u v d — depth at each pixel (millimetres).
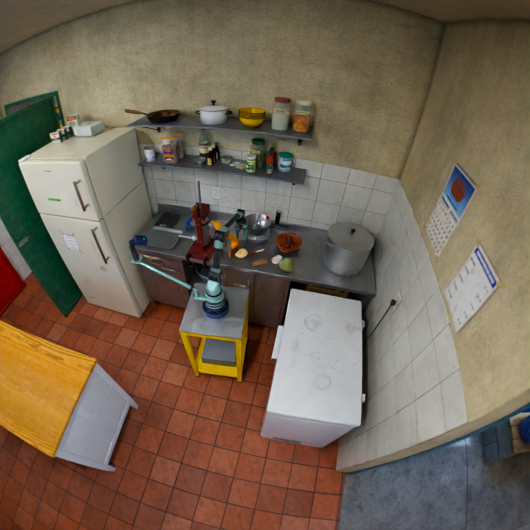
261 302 2313
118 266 2104
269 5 1183
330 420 1329
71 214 1751
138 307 2551
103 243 1909
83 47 1434
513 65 551
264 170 1880
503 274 682
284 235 2266
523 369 516
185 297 2499
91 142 1645
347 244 1873
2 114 1878
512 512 1272
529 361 501
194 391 2200
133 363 2317
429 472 1733
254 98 1647
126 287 2282
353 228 1992
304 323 1761
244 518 1520
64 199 1656
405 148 1666
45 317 2529
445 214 1109
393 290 1645
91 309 2677
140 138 1992
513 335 589
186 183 2239
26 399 1149
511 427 1547
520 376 519
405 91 1397
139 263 1542
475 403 672
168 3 1208
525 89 525
